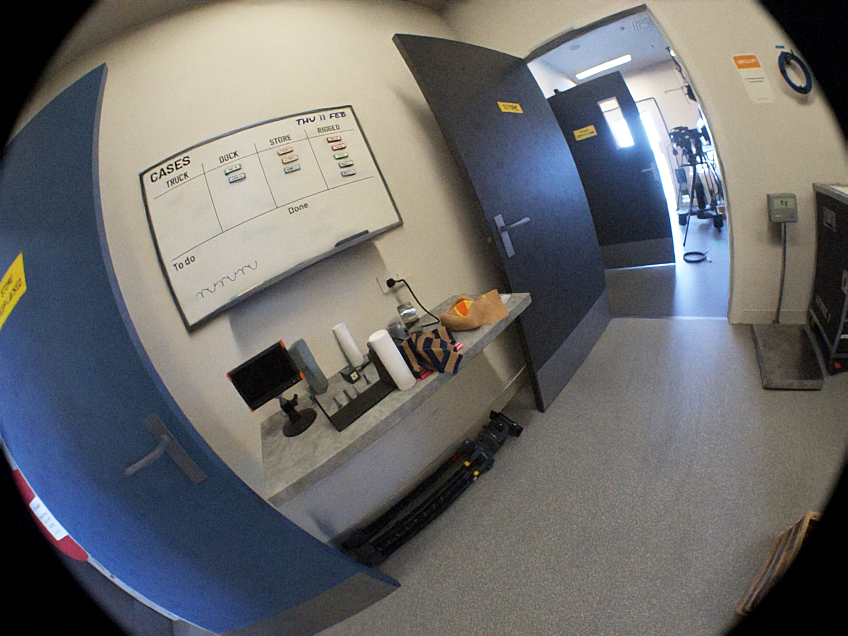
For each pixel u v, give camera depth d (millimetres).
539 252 1135
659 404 860
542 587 429
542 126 1173
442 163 1182
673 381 906
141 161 413
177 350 556
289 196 768
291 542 406
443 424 1182
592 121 1781
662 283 1695
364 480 930
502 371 1438
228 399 653
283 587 349
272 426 659
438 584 570
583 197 1394
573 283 1316
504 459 1084
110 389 213
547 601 367
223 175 619
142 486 211
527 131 1097
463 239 1254
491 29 1104
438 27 1191
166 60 327
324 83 804
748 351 630
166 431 285
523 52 1094
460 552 693
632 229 2053
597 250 1497
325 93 814
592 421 1029
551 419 1183
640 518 476
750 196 518
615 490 648
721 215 1711
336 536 815
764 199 436
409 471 1064
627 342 1378
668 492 485
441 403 1173
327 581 434
